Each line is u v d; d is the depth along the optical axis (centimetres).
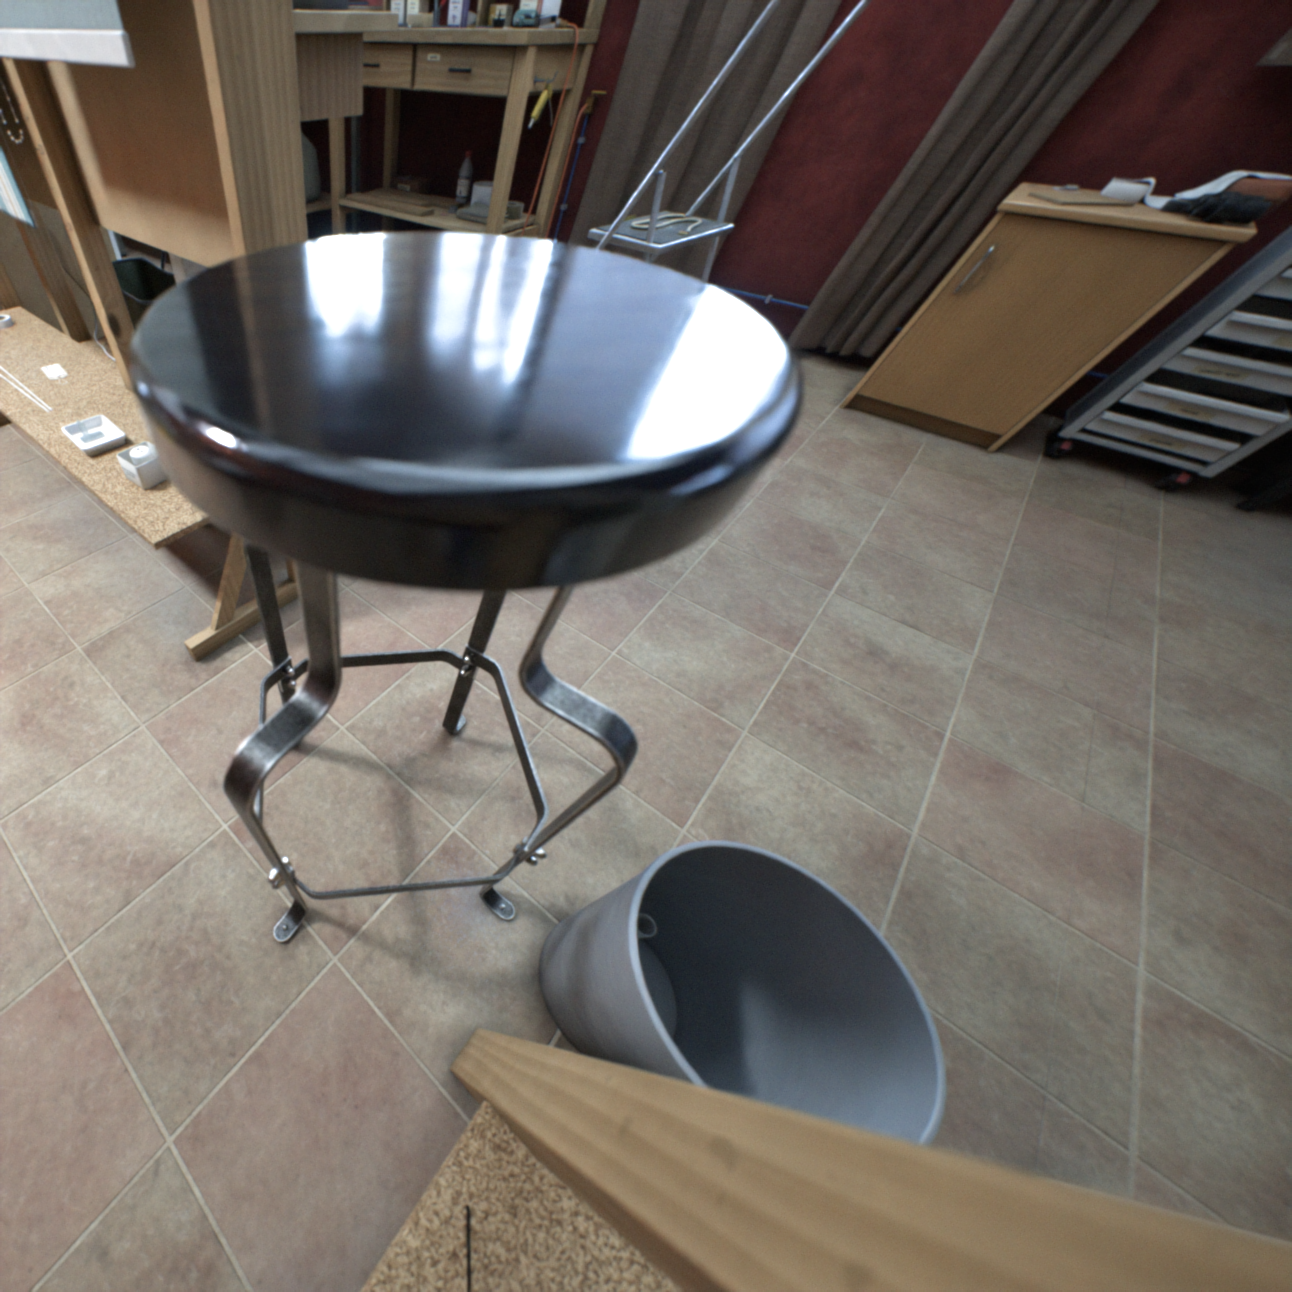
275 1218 56.4
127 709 98.3
